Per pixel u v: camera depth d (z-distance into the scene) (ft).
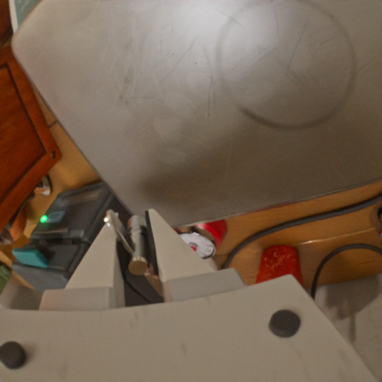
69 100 0.376
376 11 0.175
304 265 0.994
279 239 0.917
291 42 0.247
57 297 0.183
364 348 0.729
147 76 0.324
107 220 0.301
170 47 0.288
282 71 0.276
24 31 0.290
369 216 0.732
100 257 0.269
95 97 0.363
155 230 0.334
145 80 0.329
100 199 0.768
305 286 1.111
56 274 0.573
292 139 0.336
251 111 0.325
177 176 0.436
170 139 0.388
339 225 0.796
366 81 0.244
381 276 0.930
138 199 0.502
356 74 0.243
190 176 0.429
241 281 0.211
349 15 0.195
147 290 0.857
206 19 0.253
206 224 0.852
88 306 0.179
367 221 0.749
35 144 0.750
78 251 0.632
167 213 0.509
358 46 0.218
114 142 0.417
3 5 0.380
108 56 0.311
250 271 1.108
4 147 0.618
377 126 0.278
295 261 0.871
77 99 0.372
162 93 0.338
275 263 0.866
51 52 0.317
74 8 0.261
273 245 0.948
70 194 0.926
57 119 0.410
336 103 0.280
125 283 0.763
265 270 0.868
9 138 0.635
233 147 0.371
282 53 0.260
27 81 0.675
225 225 0.906
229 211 0.464
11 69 0.595
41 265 0.615
